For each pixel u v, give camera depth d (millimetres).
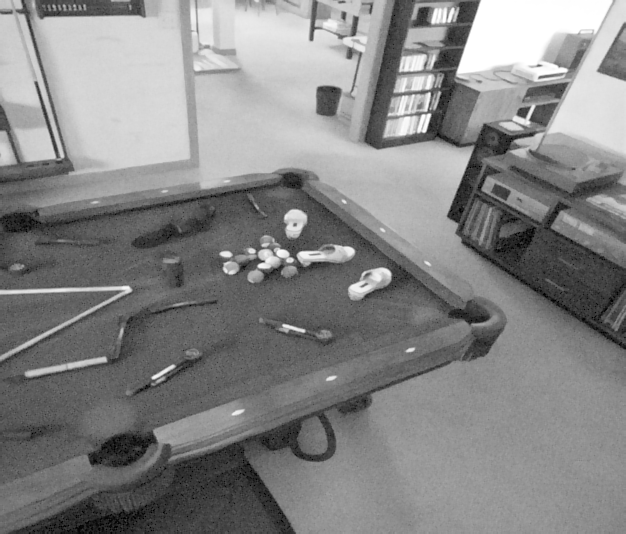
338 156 4555
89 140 3674
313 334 1771
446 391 2549
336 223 2378
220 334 1765
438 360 1717
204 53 6582
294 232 2216
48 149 3592
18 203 3578
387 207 3916
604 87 2950
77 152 3695
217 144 4559
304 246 2213
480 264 3416
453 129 4803
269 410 1491
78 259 2030
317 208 2471
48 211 2210
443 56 4562
